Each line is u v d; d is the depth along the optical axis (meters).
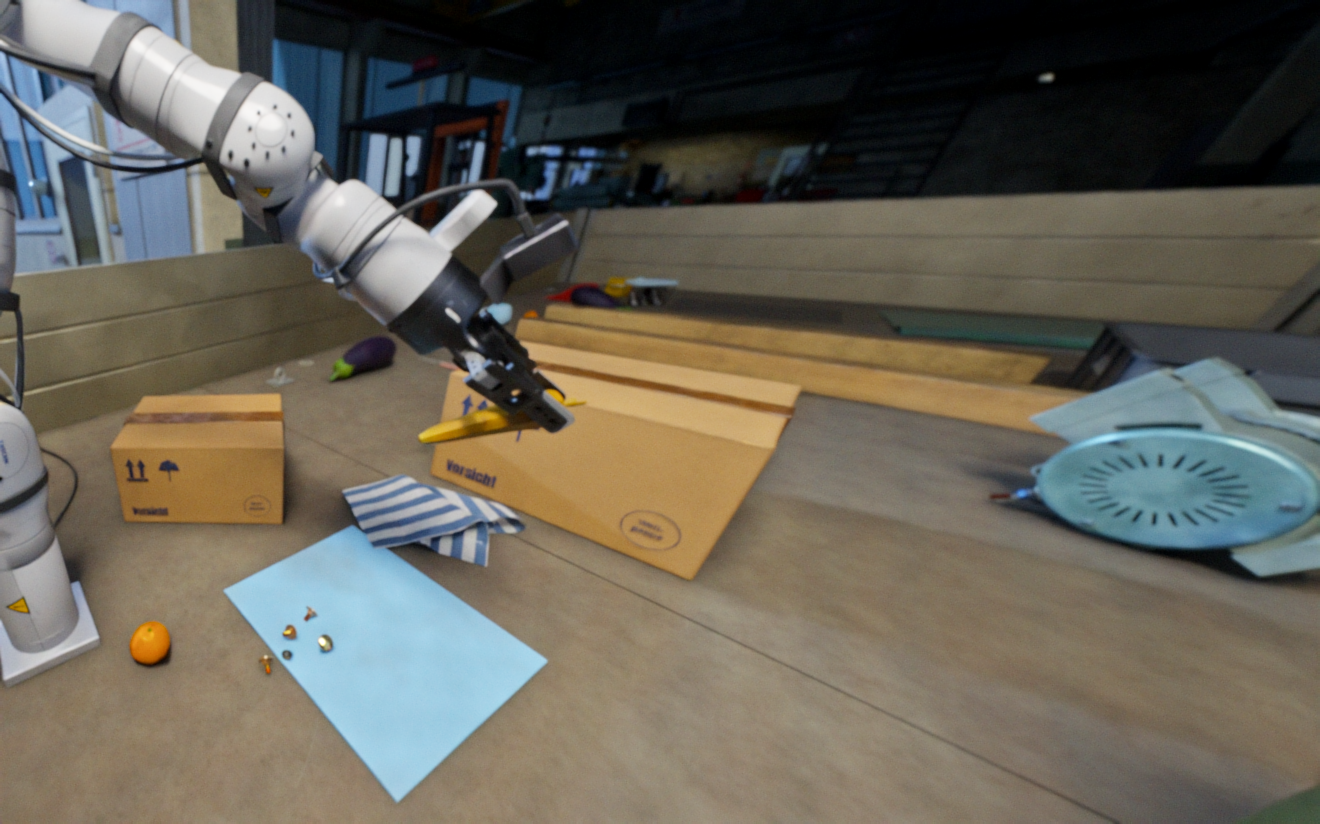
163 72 0.341
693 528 0.606
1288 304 1.346
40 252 4.594
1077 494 0.660
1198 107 5.924
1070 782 0.402
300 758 0.454
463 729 0.467
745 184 17.156
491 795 0.417
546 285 2.698
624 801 0.408
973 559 0.637
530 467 0.748
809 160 6.726
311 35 8.731
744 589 0.612
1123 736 0.432
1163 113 6.088
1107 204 1.501
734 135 17.002
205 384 1.463
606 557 0.679
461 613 0.597
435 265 0.346
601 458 0.663
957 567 0.626
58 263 4.222
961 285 1.751
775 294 2.131
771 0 9.542
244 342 1.493
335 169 10.447
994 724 0.448
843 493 0.785
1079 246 1.556
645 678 0.509
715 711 0.473
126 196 2.689
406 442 1.037
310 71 9.152
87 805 0.428
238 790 0.432
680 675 0.510
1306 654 0.493
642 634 0.559
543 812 0.404
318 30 8.778
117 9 2.165
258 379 1.479
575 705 0.486
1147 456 0.610
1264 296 1.367
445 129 4.542
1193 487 0.587
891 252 1.851
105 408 1.283
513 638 0.559
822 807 0.396
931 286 1.803
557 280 2.761
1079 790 0.397
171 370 1.366
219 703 0.510
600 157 16.496
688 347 1.324
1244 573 0.591
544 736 0.460
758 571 0.639
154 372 1.334
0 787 0.445
